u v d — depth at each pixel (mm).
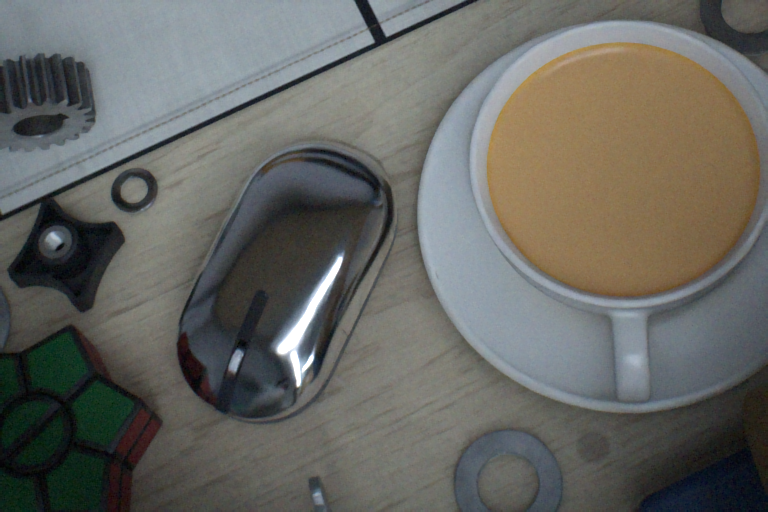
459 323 625
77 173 688
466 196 654
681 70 617
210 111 693
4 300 666
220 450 635
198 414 642
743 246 577
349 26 701
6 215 684
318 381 629
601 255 592
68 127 680
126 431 612
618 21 618
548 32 670
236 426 638
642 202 598
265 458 632
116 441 610
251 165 682
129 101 699
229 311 633
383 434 630
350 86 691
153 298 663
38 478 608
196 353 635
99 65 707
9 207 685
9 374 625
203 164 685
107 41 712
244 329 630
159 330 658
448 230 646
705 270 584
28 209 685
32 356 627
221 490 629
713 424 618
